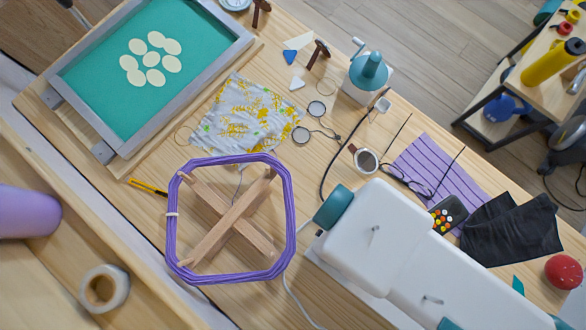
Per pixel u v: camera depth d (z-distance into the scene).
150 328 0.310
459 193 0.730
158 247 0.699
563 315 1.221
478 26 1.689
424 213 0.423
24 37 1.260
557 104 1.103
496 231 0.697
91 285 0.310
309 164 0.744
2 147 0.352
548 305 0.673
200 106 0.777
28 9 1.204
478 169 0.744
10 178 0.344
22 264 0.300
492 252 0.696
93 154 0.717
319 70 0.801
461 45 1.661
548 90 1.116
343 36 1.669
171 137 0.758
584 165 1.505
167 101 0.755
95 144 0.737
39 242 0.328
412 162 0.746
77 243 0.328
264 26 0.831
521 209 0.708
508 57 1.557
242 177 0.737
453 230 0.709
